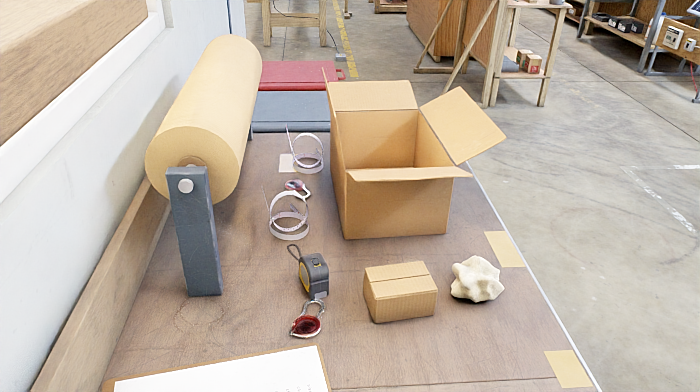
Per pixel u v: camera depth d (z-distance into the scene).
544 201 2.941
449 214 1.157
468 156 1.007
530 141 3.631
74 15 0.153
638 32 5.416
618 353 1.990
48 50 0.137
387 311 0.852
